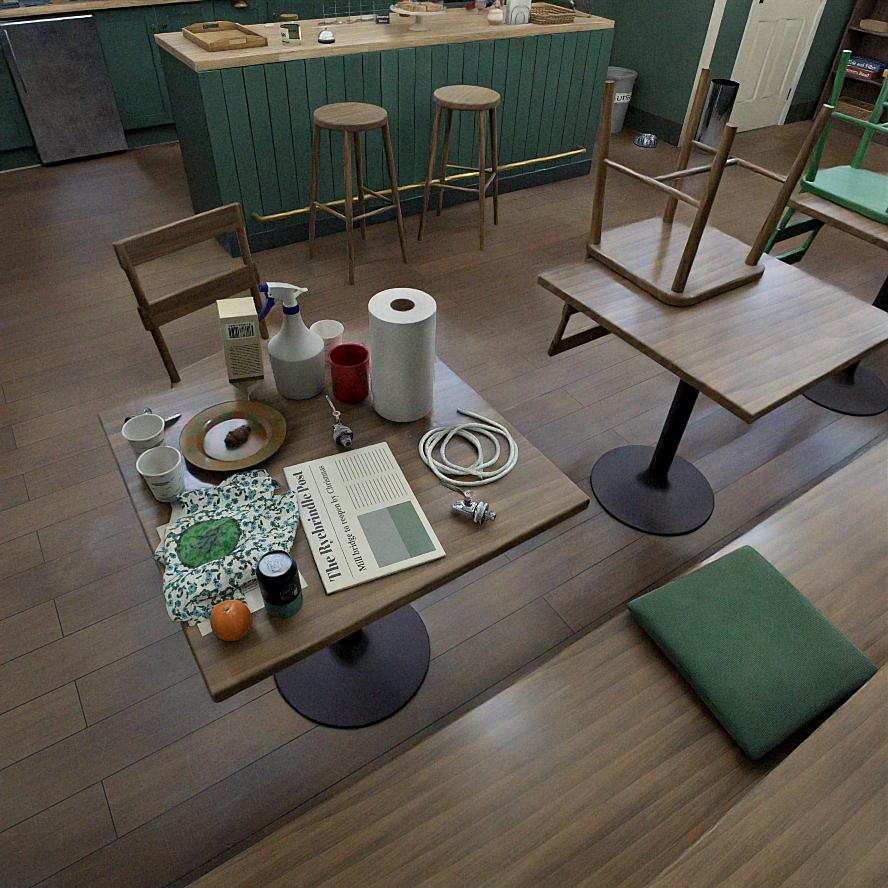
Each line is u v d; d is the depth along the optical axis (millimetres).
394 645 1717
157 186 3971
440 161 3654
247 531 1058
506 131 3779
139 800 1430
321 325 1416
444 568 1033
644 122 5021
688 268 1596
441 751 1103
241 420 1269
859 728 825
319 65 2976
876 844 723
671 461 2083
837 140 5185
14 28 3617
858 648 1225
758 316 1639
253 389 1310
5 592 1812
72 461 2204
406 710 1610
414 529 1080
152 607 1798
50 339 2732
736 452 2353
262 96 2920
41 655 1677
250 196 3170
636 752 1111
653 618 1255
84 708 1579
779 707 1120
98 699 1598
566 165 4190
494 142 3350
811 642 1216
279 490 1144
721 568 1343
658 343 1529
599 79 3924
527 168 4034
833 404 2563
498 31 3383
